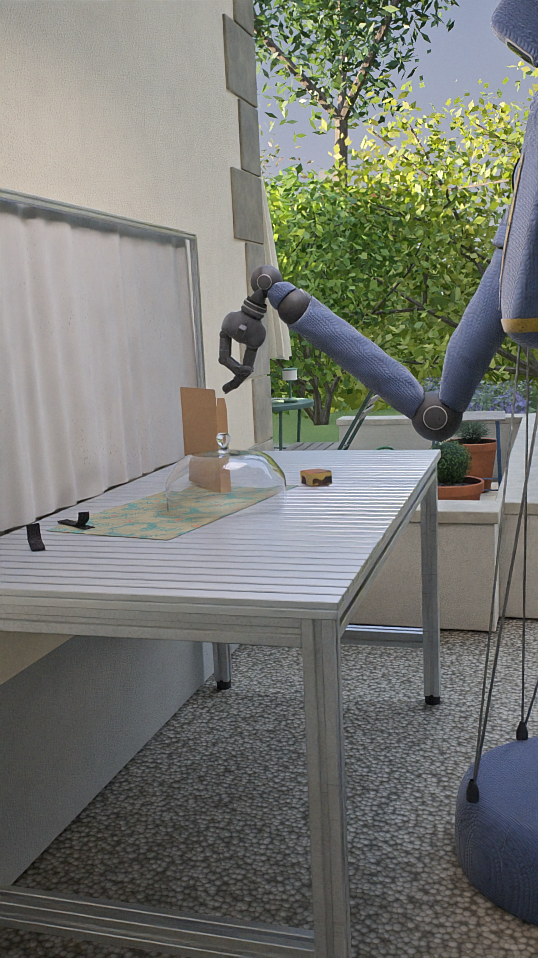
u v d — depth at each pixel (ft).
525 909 5.846
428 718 8.927
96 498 7.170
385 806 7.348
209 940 4.754
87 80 7.477
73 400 7.000
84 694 7.492
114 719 8.005
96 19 7.617
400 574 11.442
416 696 9.461
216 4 10.278
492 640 10.984
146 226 8.049
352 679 9.993
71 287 6.912
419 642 9.162
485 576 11.114
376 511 6.169
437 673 9.159
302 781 7.815
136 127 8.350
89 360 7.254
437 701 9.236
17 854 6.571
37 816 6.822
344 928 4.527
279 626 4.330
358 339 6.922
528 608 11.610
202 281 9.924
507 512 11.432
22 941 5.918
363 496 6.720
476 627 11.260
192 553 5.256
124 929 4.897
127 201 8.185
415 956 5.602
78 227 7.089
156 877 6.542
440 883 6.313
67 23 7.168
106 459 7.619
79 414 7.057
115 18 7.942
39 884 6.526
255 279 7.007
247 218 11.228
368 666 10.348
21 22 6.555
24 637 6.641
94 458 7.262
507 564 11.595
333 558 5.010
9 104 6.418
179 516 6.297
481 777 6.559
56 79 7.016
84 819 7.372
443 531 11.177
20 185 6.556
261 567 4.877
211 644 10.250
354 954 5.646
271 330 17.496
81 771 7.452
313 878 4.515
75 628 4.653
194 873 6.568
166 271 8.799
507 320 5.518
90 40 7.521
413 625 11.507
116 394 7.717
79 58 7.351
